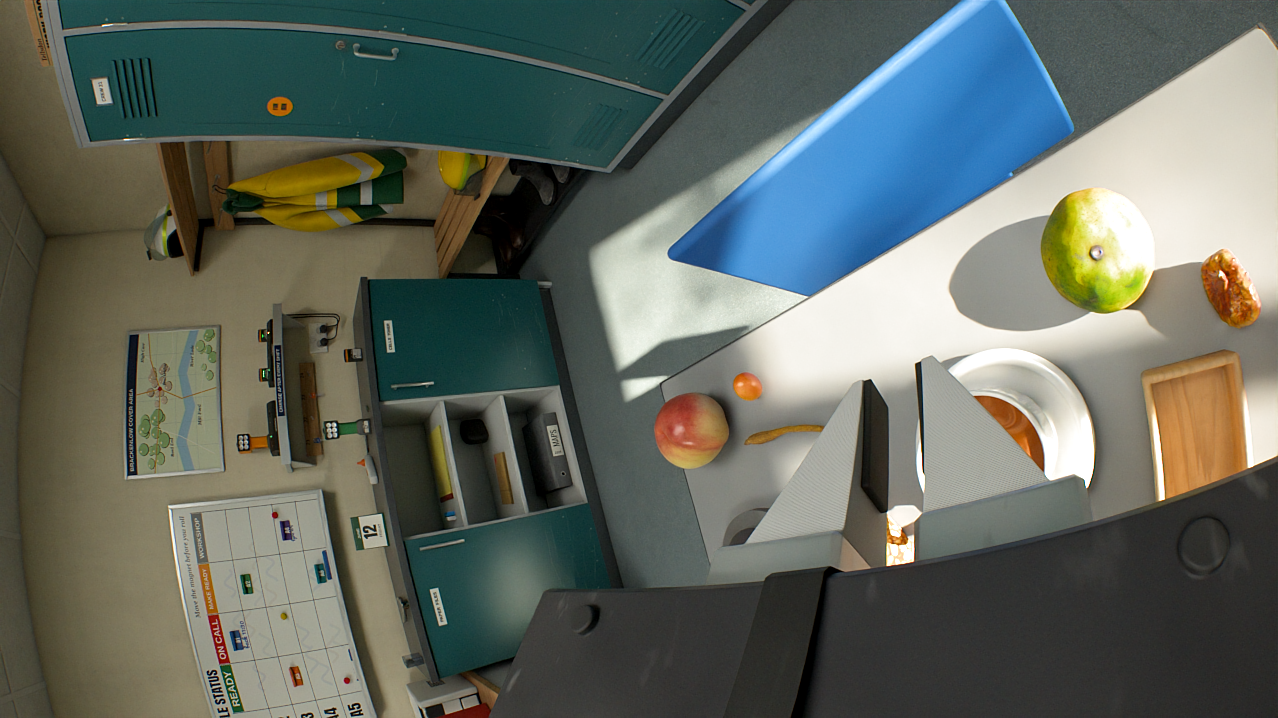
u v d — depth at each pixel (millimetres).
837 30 1119
